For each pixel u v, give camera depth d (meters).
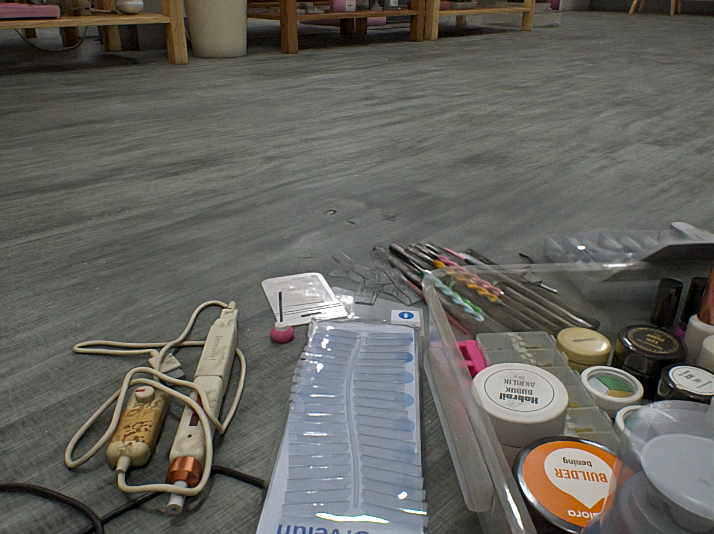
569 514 0.227
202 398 0.327
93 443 0.334
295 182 0.764
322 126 1.054
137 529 0.283
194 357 0.411
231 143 0.938
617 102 1.301
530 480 0.243
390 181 0.774
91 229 0.614
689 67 1.847
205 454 0.307
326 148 0.919
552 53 2.161
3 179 0.757
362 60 1.907
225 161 0.846
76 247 0.573
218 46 1.893
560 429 0.285
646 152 0.922
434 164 0.848
